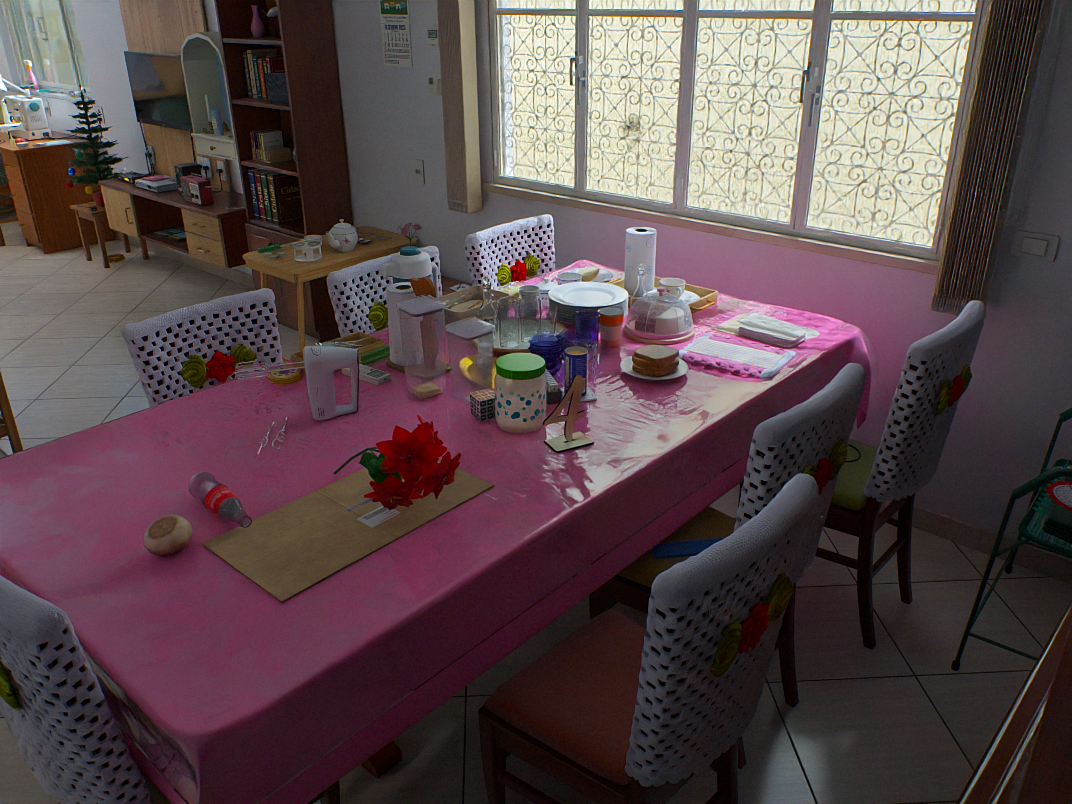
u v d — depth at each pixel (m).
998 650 2.582
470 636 1.697
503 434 2.171
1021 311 2.703
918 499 3.131
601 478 1.953
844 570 2.941
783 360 2.532
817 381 2.626
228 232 5.090
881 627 2.679
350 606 1.571
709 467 2.260
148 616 1.552
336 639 1.480
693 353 2.585
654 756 1.499
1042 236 2.589
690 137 3.292
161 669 1.421
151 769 1.502
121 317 5.303
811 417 1.814
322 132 4.518
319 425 2.227
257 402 2.355
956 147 2.690
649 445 2.095
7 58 7.314
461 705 2.407
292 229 4.750
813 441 1.855
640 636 1.940
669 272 3.534
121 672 1.403
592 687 1.797
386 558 1.704
